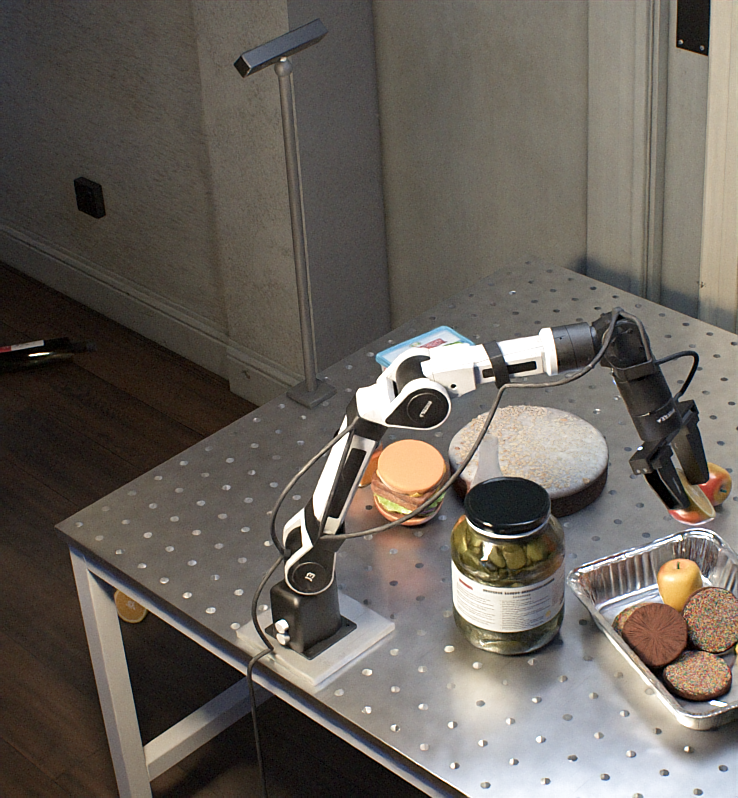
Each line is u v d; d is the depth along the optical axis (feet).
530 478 8.064
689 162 10.478
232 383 13.573
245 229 12.634
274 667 7.299
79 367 14.101
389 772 9.997
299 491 8.376
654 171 10.573
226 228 12.808
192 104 12.612
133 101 13.166
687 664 7.085
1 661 11.029
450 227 12.173
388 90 12.018
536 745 6.806
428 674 7.205
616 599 7.535
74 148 14.106
